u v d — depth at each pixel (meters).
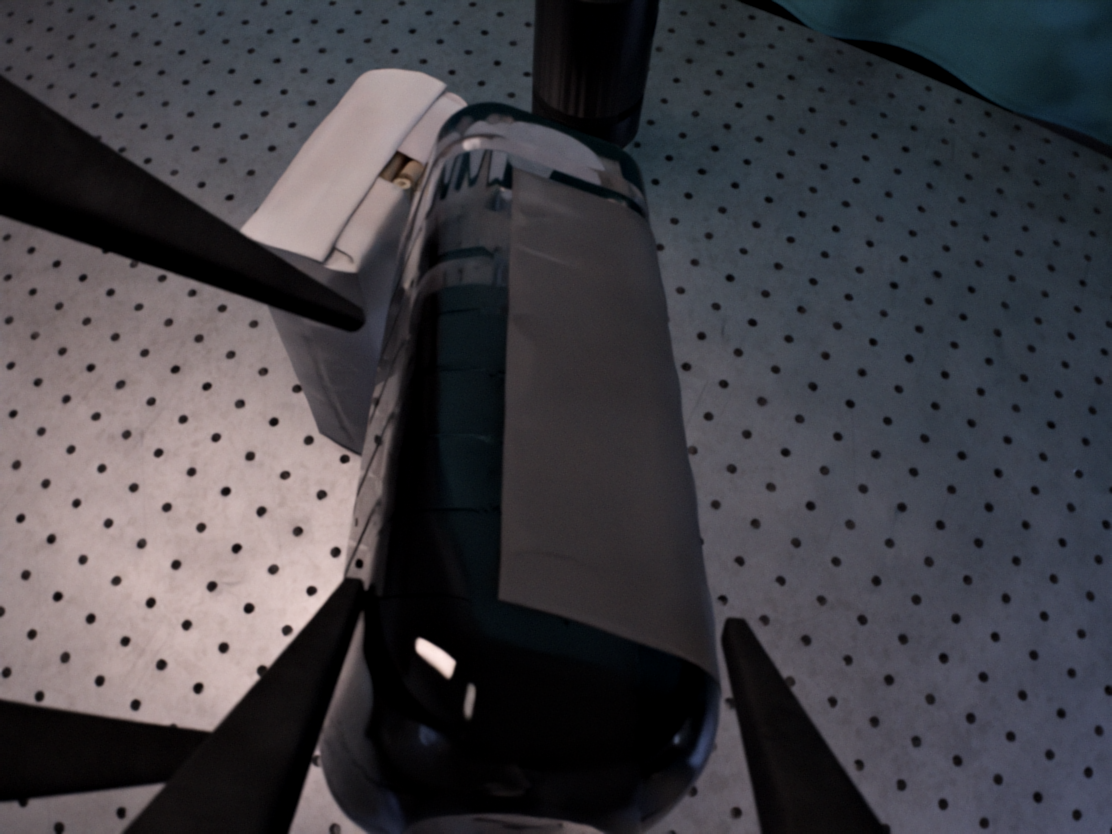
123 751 0.134
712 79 0.650
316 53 0.647
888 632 0.473
